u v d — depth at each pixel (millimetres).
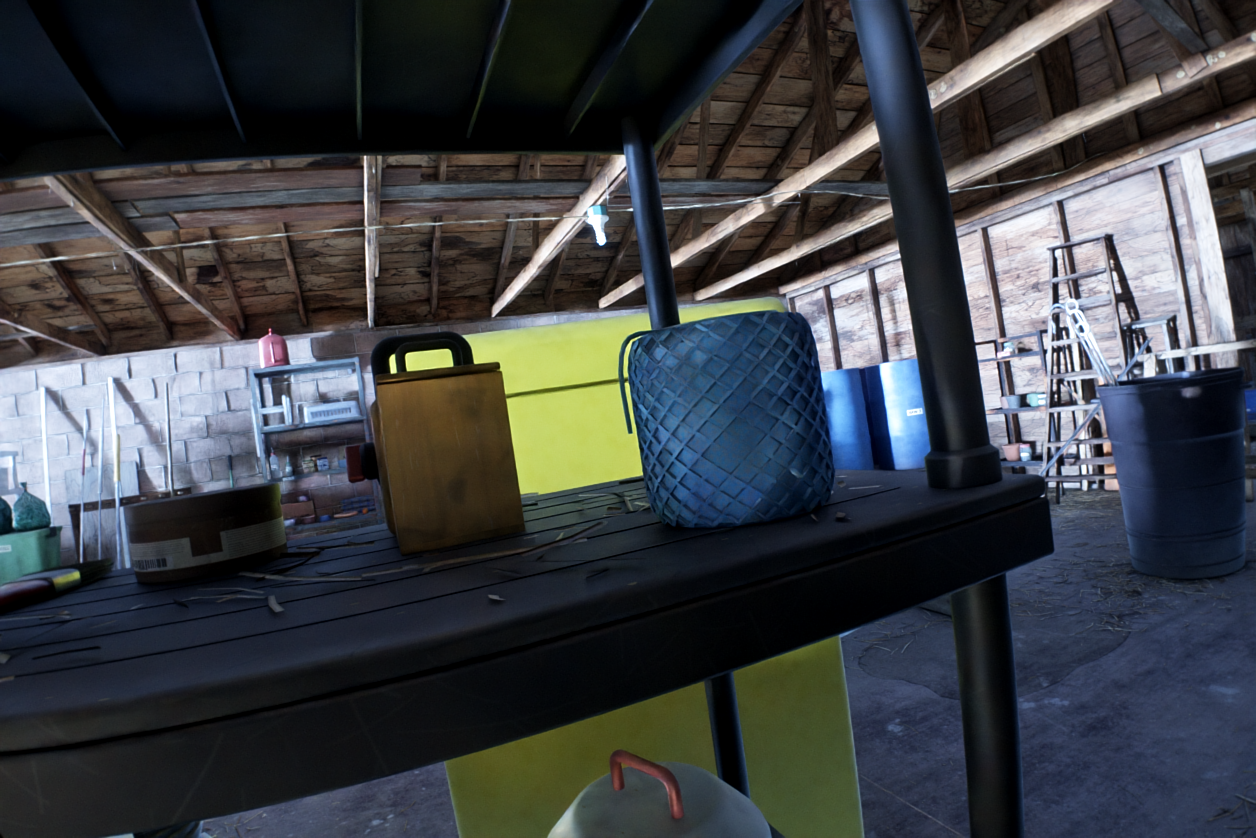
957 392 376
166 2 419
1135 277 4331
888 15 379
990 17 4903
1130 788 1406
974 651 379
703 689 1249
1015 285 5270
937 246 377
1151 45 3895
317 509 5969
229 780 211
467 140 700
